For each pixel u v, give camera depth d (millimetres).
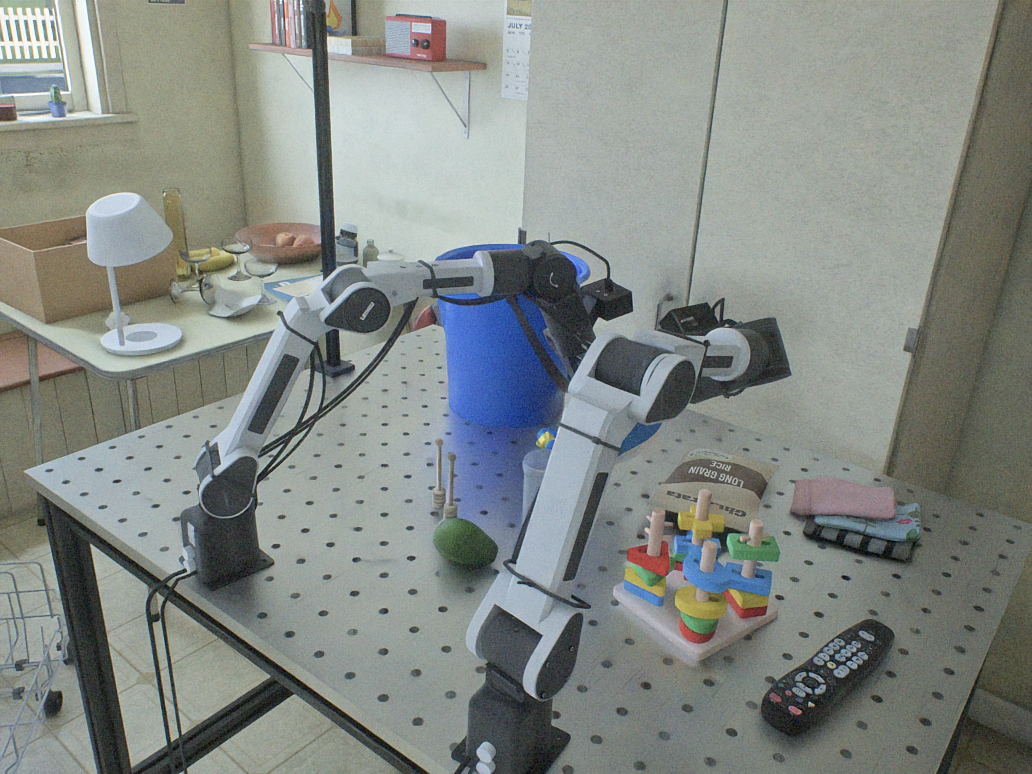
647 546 1092
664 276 1738
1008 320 1864
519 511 1287
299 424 1150
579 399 801
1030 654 2037
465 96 2652
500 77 2551
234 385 3281
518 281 1110
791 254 1555
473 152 2701
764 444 1521
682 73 1590
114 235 2007
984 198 1478
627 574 1094
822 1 1400
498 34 2511
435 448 1453
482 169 2698
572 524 793
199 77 3271
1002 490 1972
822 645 1046
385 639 1021
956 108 1321
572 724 915
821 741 909
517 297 1404
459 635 1033
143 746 1968
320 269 2845
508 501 1311
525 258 1121
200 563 1086
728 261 1638
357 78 2940
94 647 1466
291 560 1152
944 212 1373
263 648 1018
